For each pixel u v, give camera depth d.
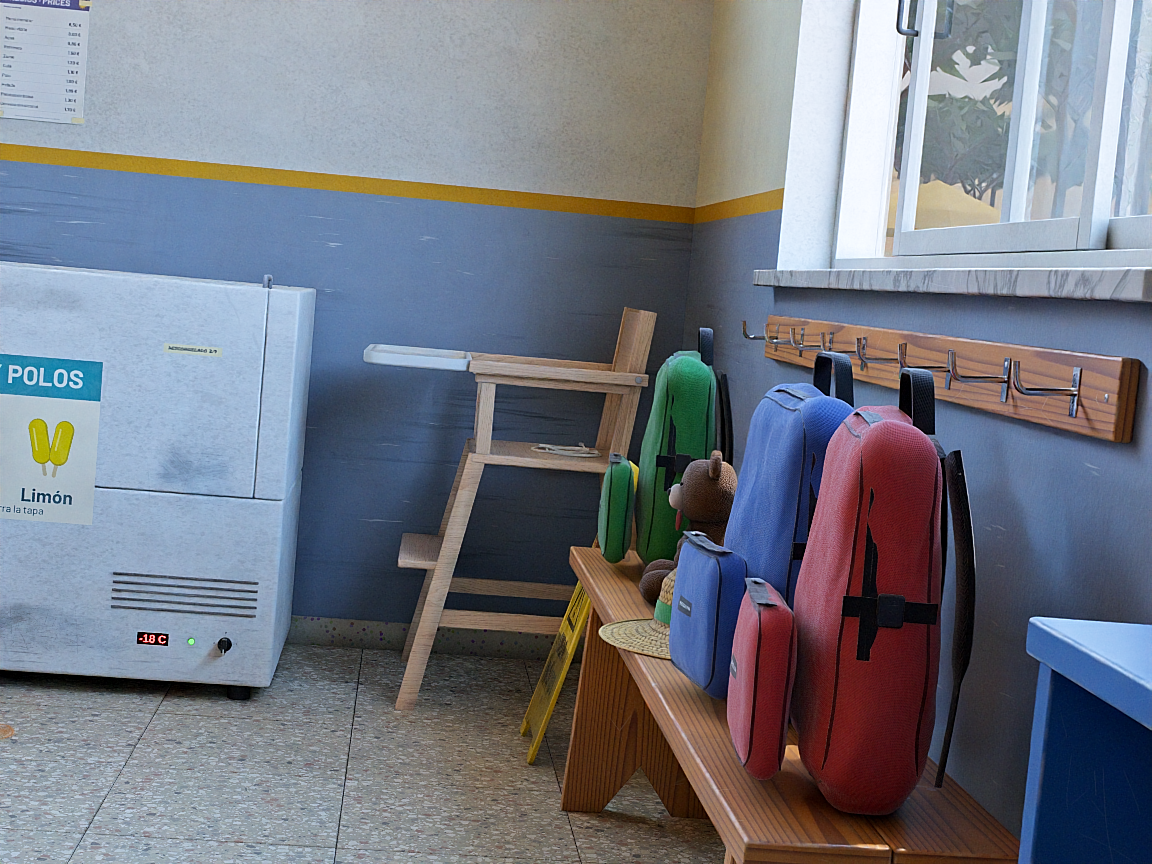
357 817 3.128
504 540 4.530
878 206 3.395
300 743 3.575
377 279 4.447
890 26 3.368
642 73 4.463
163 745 3.474
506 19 4.422
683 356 3.088
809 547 1.879
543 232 4.474
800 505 2.105
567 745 3.742
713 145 4.297
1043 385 1.892
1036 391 1.792
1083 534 1.803
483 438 3.959
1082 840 0.885
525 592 4.393
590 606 3.274
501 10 4.419
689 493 2.873
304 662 4.300
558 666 3.628
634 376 3.948
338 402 4.464
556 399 4.512
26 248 4.365
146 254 4.392
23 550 3.765
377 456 4.484
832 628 1.758
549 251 4.479
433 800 3.268
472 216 4.455
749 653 1.786
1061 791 0.882
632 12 4.448
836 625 1.754
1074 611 1.810
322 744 3.582
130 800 3.109
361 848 2.963
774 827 1.715
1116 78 2.126
